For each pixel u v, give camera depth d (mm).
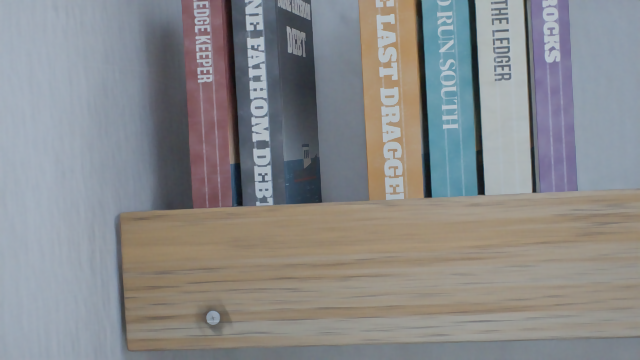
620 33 811
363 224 655
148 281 675
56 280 601
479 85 760
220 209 668
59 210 609
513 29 684
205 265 670
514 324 645
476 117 717
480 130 748
